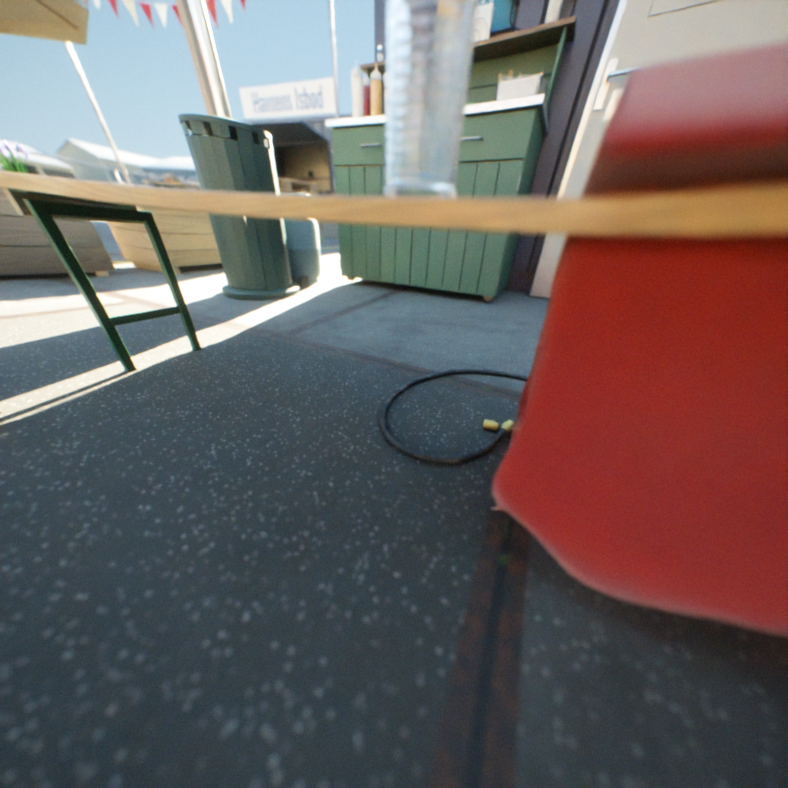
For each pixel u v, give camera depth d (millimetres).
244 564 432
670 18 1428
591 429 362
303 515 505
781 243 270
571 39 1611
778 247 272
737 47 1407
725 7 1377
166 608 386
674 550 335
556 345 348
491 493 562
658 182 259
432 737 302
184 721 310
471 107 1456
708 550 329
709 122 197
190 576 418
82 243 1937
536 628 380
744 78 225
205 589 404
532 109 1384
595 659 359
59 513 501
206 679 332
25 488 543
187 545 455
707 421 325
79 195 587
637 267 306
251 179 1487
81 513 501
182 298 989
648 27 1455
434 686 330
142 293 1734
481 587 417
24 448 627
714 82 228
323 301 1767
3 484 551
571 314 335
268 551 450
